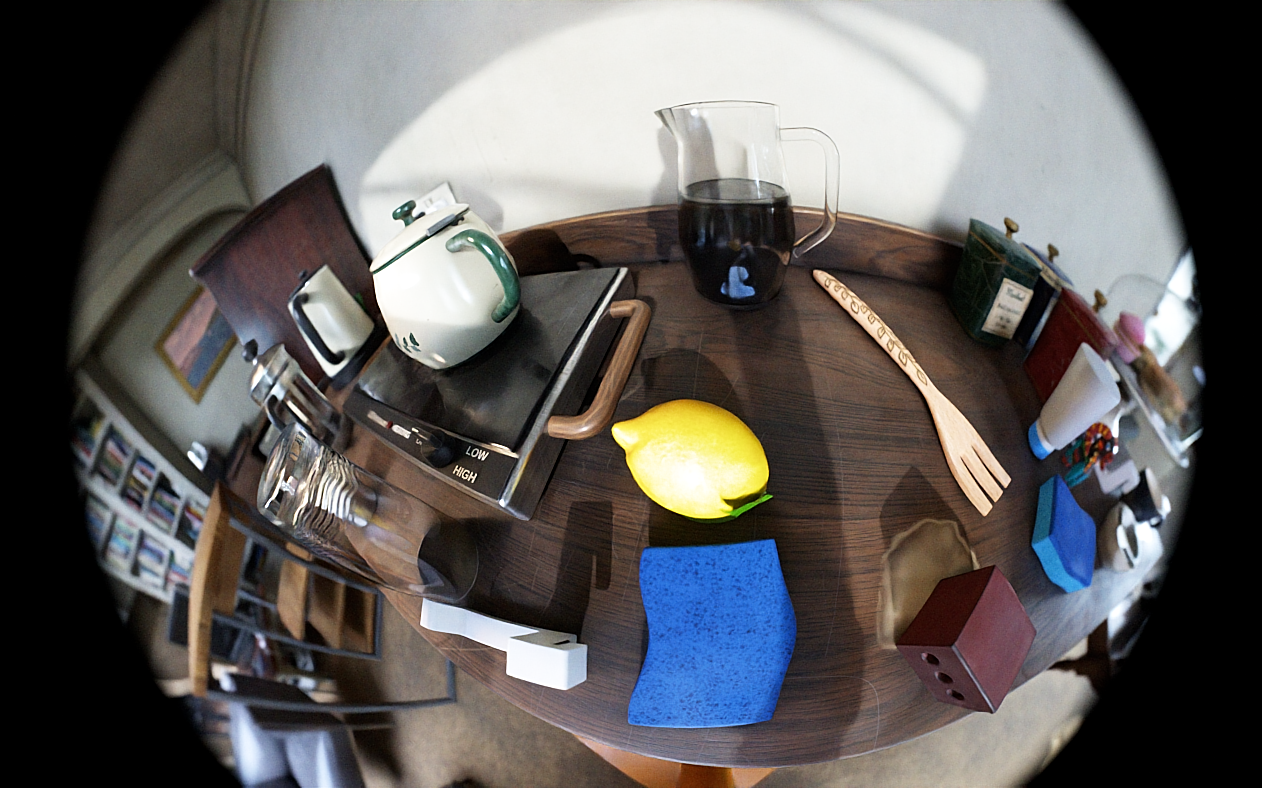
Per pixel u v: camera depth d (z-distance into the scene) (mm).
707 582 105
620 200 350
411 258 152
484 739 306
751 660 73
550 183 349
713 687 67
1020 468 69
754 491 123
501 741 317
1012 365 123
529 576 141
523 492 152
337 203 411
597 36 168
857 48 89
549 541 157
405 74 178
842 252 269
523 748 307
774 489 152
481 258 190
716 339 248
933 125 107
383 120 246
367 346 404
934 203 182
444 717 345
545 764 256
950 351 171
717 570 108
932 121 104
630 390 228
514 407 176
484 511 177
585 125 273
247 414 756
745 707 55
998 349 144
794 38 117
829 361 205
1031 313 97
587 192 351
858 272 278
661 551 120
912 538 98
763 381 207
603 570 140
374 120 241
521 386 188
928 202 187
